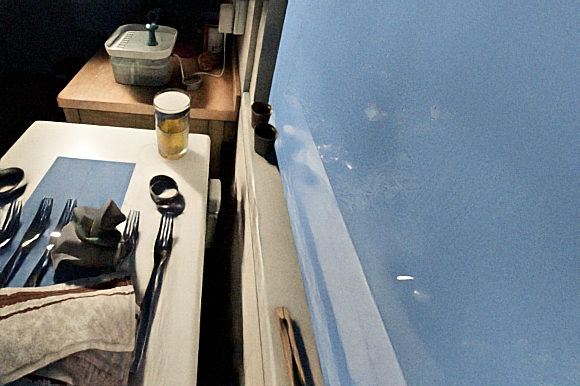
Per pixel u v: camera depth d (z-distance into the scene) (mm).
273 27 536
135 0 1741
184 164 623
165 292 416
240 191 610
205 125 777
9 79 2543
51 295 362
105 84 828
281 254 370
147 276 433
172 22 1286
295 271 354
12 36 2465
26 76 2468
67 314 337
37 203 529
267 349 299
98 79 850
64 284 389
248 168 522
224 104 764
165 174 598
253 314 381
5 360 300
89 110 786
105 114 788
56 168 600
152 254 460
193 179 589
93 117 798
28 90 2406
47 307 343
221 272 990
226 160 1118
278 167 495
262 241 384
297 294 332
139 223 504
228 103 768
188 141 684
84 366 309
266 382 294
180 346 365
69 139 676
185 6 1497
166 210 527
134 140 681
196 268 445
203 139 691
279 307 312
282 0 508
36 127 708
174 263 450
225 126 766
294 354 280
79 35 2403
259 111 590
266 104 579
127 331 354
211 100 778
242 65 745
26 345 308
